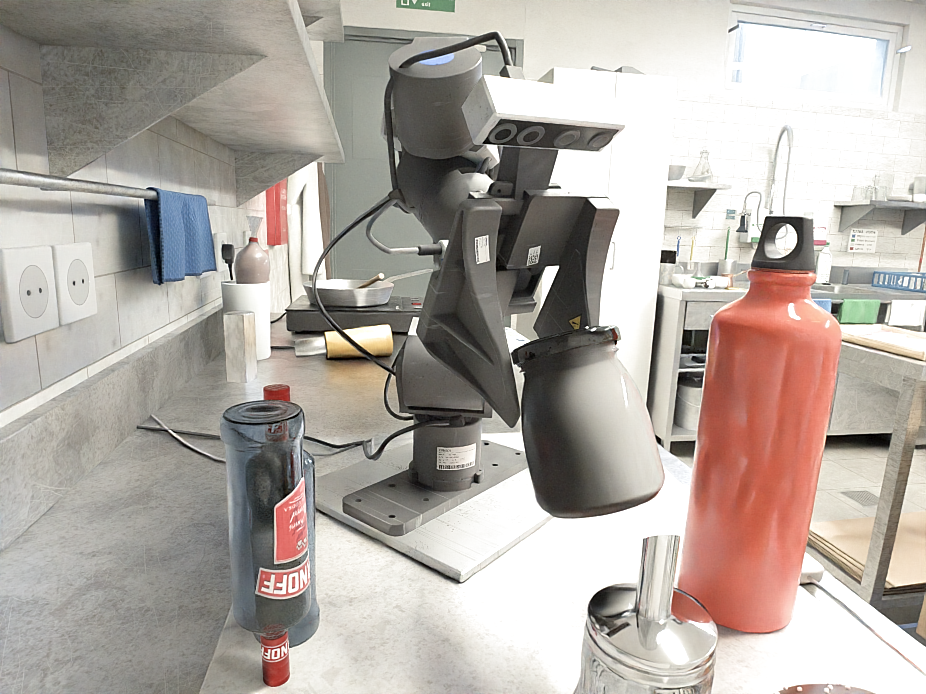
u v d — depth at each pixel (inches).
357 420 32.12
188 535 19.83
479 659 13.26
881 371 60.37
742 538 13.91
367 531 18.40
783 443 13.22
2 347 19.92
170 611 15.90
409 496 19.61
